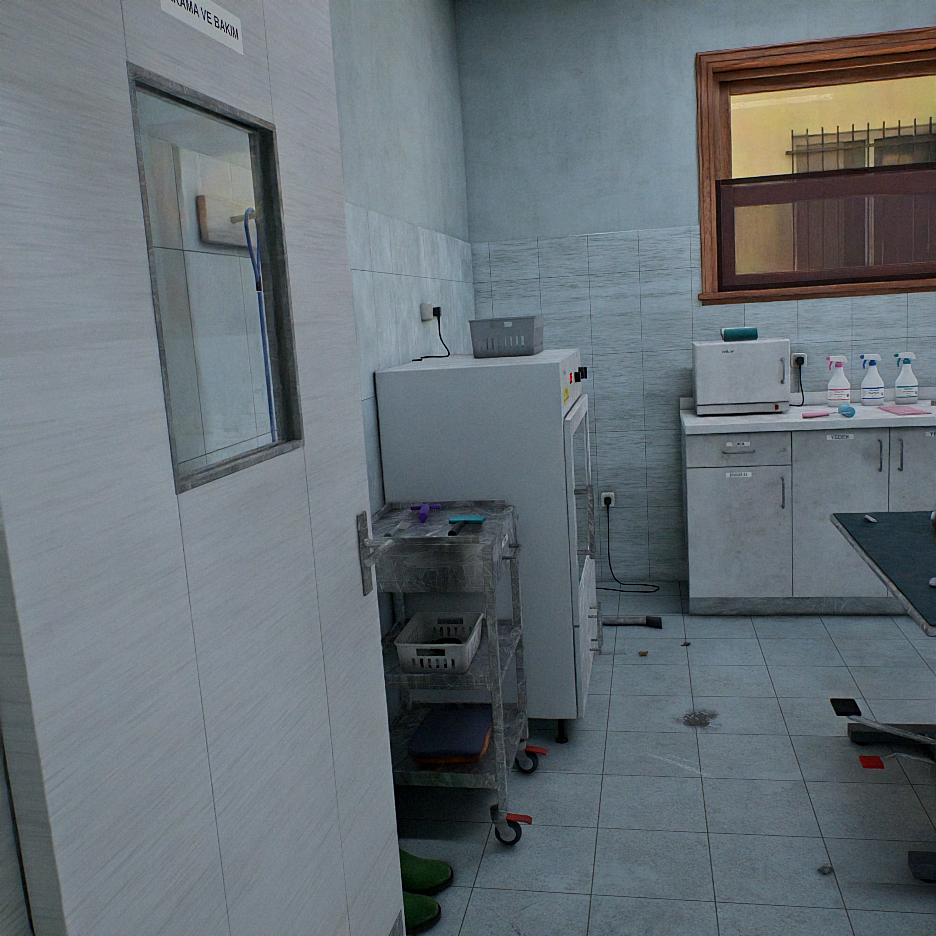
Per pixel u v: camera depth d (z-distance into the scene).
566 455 2.866
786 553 4.040
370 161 3.011
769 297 4.429
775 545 4.043
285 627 1.411
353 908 1.657
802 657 3.647
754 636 3.908
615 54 4.386
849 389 4.275
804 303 4.406
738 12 4.252
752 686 3.407
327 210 1.624
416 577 2.390
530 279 4.638
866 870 2.277
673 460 4.654
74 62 0.946
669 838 2.474
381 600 2.951
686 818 2.565
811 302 4.399
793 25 4.216
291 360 1.467
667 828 2.522
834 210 4.379
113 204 1.007
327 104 1.636
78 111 0.951
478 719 2.735
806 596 4.055
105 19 0.999
